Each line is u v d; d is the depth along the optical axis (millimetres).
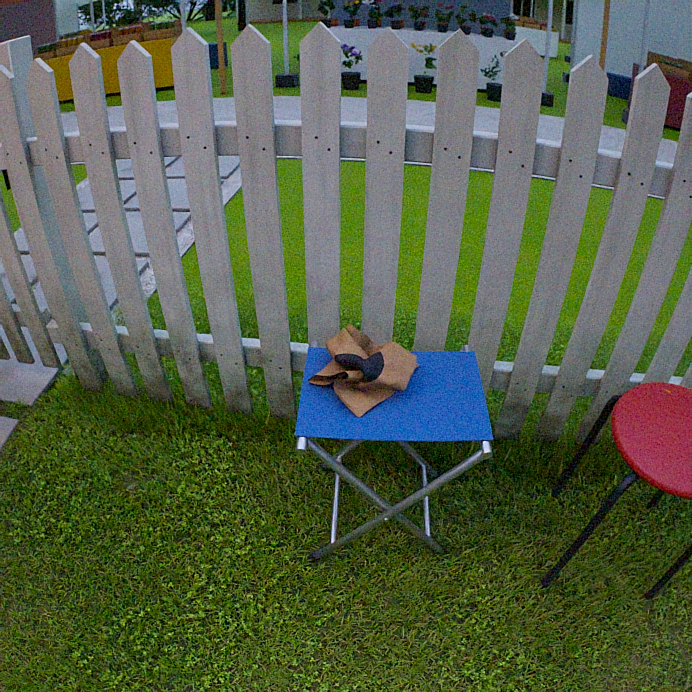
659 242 924
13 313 1463
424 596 1056
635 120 780
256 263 1127
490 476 1315
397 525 1215
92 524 1193
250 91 879
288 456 1379
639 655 860
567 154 856
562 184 896
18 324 1494
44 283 1262
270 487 1289
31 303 1403
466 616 1007
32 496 1246
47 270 1231
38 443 1402
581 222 937
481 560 1123
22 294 1385
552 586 1047
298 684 878
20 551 1101
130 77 879
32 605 982
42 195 1172
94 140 979
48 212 1212
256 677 899
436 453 1348
